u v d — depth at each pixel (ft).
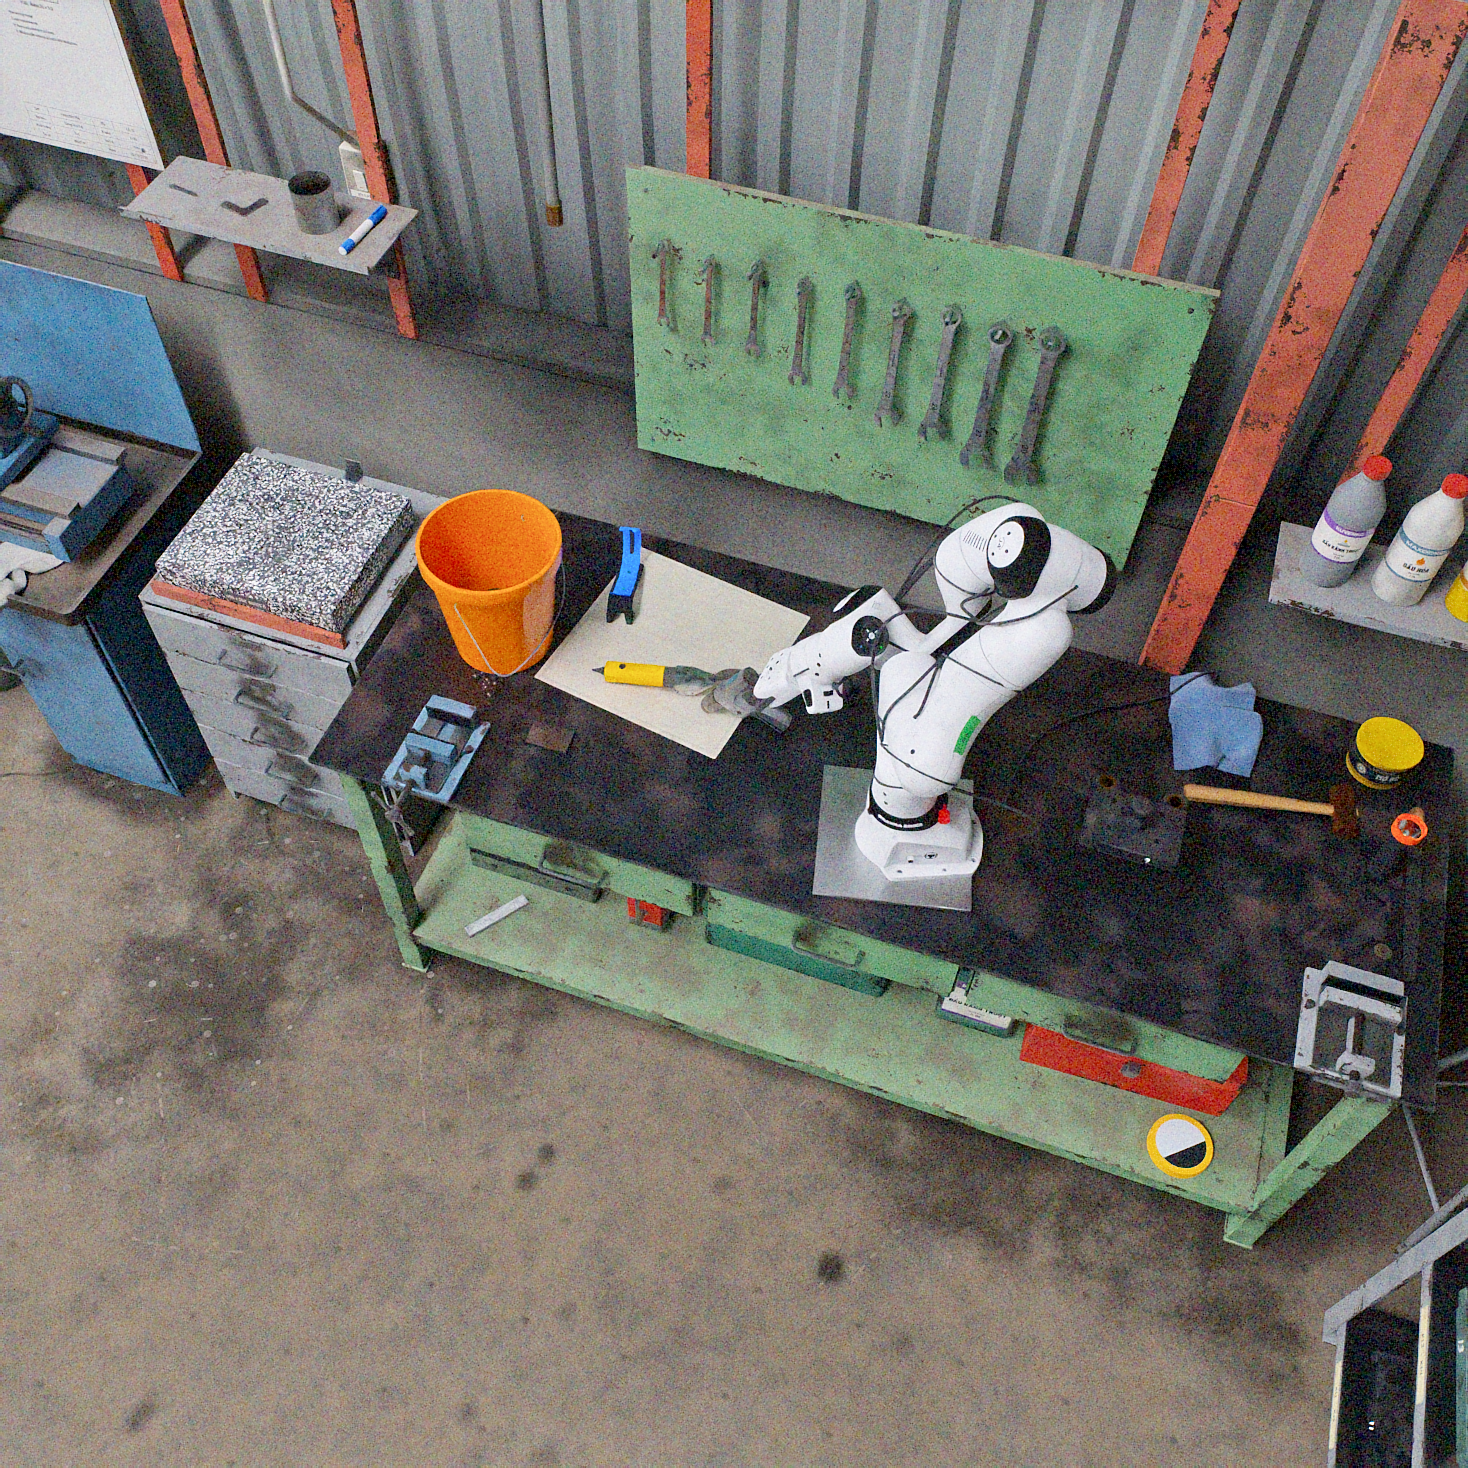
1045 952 7.893
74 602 9.542
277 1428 8.944
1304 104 6.825
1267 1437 9.019
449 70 8.235
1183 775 8.616
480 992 10.727
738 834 8.310
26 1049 10.393
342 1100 10.210
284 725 10.311
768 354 8.440
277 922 11.044
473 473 10.355
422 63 8.279
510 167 8.628
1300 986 7.799
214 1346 9.221
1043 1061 9.761
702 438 9.148
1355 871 8.239
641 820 8.354
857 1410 9.068
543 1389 9.106
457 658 9.046
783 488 9.430
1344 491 7.478
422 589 9.384
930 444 8.560
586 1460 8.870
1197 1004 7.724
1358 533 7.534
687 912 8.666
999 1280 9.557
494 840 8.778
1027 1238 9.725
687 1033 10.563
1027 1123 9.592
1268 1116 9.666
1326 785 8.592
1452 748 8.773
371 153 8.346
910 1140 10.114
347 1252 9.586
